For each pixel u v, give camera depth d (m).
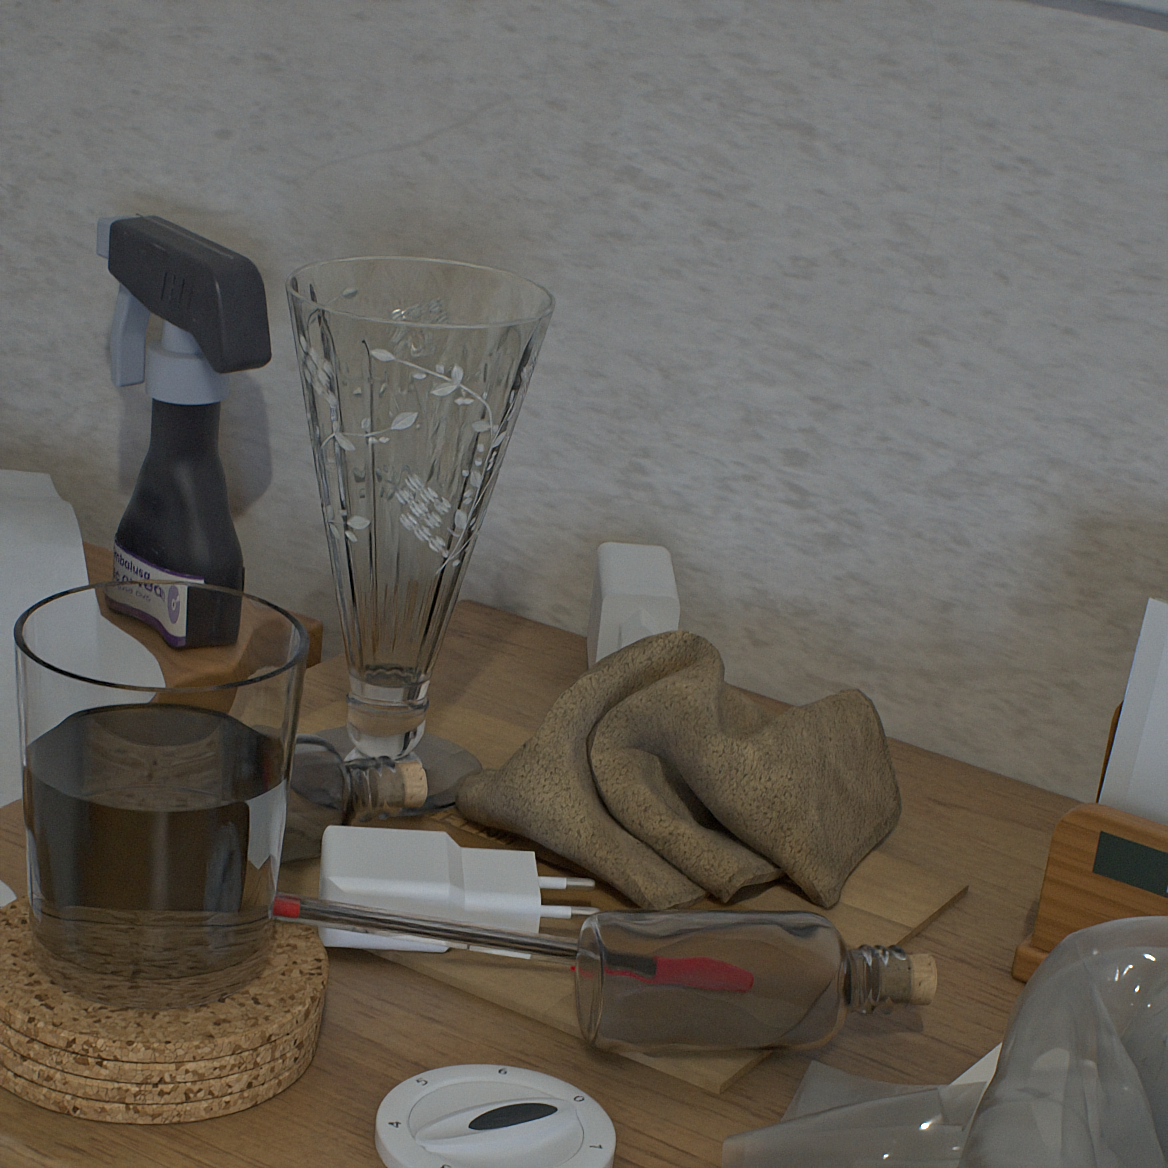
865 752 0.878
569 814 0.825
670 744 0.843
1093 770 0.941
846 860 0.857
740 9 0.920
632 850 0.828
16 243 1.154
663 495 1.007
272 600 1.136
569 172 0.983
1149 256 0.865
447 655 1.012
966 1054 0.769
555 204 0.992
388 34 1.008
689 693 0.831
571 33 0.963
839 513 0.966
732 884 0.824
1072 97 0.861
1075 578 0.921
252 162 1.066
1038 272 0.890
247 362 0.992
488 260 1.017
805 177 0.929
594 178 0.978
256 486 1.120
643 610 0.957
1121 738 0.792
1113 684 0.925
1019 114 0.874
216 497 1.034
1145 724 0.785
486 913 0.785
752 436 0.977
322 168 1.047
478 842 0.861
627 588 0.960
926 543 0.950
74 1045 0.692
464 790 0.867
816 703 0.871
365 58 1.018
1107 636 0.921
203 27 1.057
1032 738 0.951
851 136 0.913
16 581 1.005
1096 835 0.783
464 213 1.016
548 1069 0.743
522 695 0.983
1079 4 0.848
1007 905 0.860
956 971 0.816
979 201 0.894
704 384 0.981
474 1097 0.717
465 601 1.065
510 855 0.810
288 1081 0.720
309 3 1.024
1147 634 0.782
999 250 0.896
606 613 0.959
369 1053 0.742
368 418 0.814
